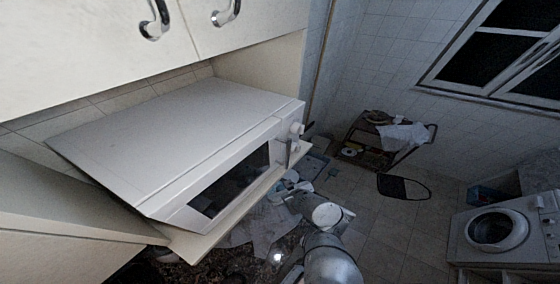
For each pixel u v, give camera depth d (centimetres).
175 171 29.4
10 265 19.8
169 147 33.4
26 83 13.7
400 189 200.0
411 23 128.1
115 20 15.5
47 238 21.2
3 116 13.7
